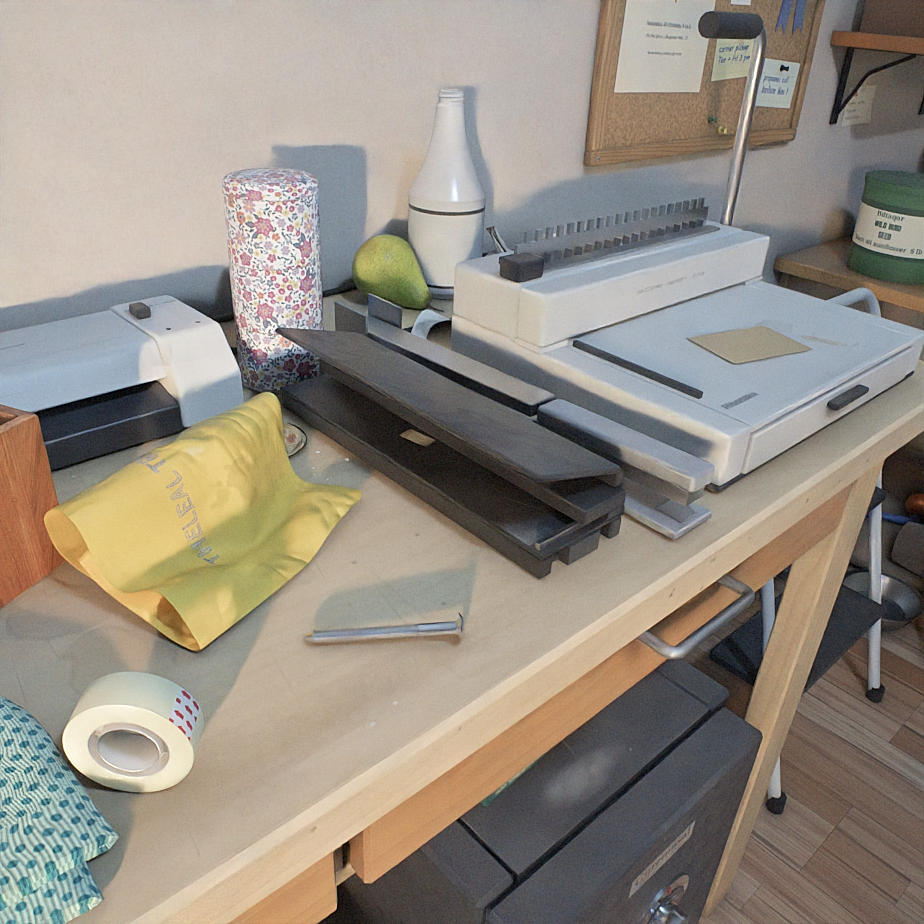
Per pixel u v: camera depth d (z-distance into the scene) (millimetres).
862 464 698
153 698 340
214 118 800
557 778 860
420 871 805
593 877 766
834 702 1649
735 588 673
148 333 640
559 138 1135
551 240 742
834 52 1542
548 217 1186
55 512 453
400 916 884
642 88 1191
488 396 654
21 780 343
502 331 718
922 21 1426
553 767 872
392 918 904
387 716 407
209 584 454
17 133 689
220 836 345
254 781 370
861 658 1765
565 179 1177
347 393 679
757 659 1425
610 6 1074
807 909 1262
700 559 539
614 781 860
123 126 746
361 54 879
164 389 642
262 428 542
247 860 339
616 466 527
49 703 403
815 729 1584
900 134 1890
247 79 806
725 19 766
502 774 562
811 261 1692
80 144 727
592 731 917
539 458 501
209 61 774
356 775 376
